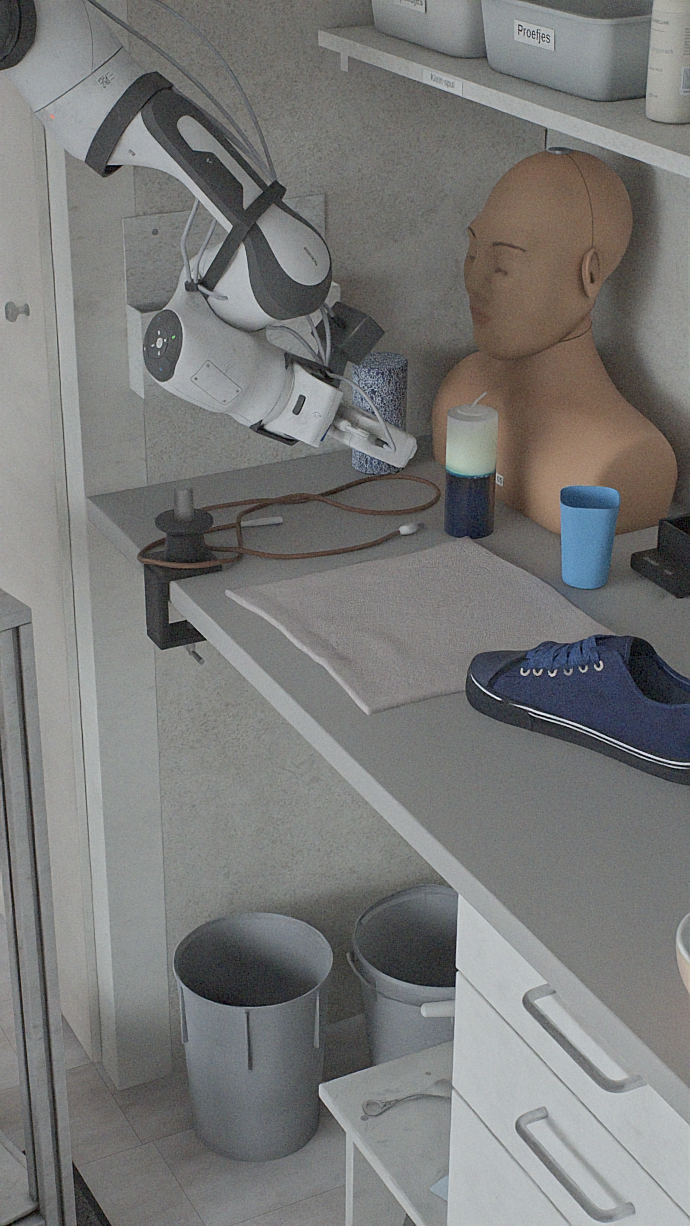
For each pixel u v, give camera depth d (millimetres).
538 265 2149
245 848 2646
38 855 2084
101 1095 2706
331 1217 2496
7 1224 2284
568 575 2088
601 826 1666
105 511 2278
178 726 2515
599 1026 1455
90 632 2403
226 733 2555
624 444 2173
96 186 2171
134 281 2234
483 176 2398
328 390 1965
